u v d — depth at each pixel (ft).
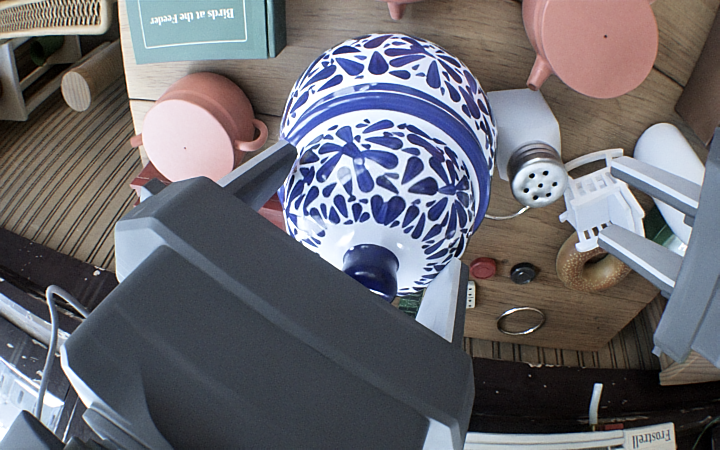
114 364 0.199
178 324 0.242
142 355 0.214
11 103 2.181
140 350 0.215
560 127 0.947
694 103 0.686
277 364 0.259
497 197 1.160
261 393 0.239
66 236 1.805
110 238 1.849
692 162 0.692
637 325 1.939
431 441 0.305
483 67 0.877
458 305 0.447
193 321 0.249
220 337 0.252
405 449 0.256
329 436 0.240
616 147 0.942
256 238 0.314
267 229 0.325
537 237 1.249
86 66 1.975
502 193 1.146
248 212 0.327
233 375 0.238
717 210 0.329
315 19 0.854
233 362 0.244
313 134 0.551
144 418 0.181
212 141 0.936
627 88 0.647
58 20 1.159
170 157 0.992
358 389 0.275
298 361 0.269
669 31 0.638
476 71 0.889
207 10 0.760
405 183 0.471
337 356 0.281
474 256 1.362
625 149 0.937
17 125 2.469
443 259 0.530
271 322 0.279
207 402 0.217
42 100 2.512
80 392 0.226
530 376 1.594
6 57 1.833
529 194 0.751
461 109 0.556
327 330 0.288
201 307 0.259
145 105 1.089
